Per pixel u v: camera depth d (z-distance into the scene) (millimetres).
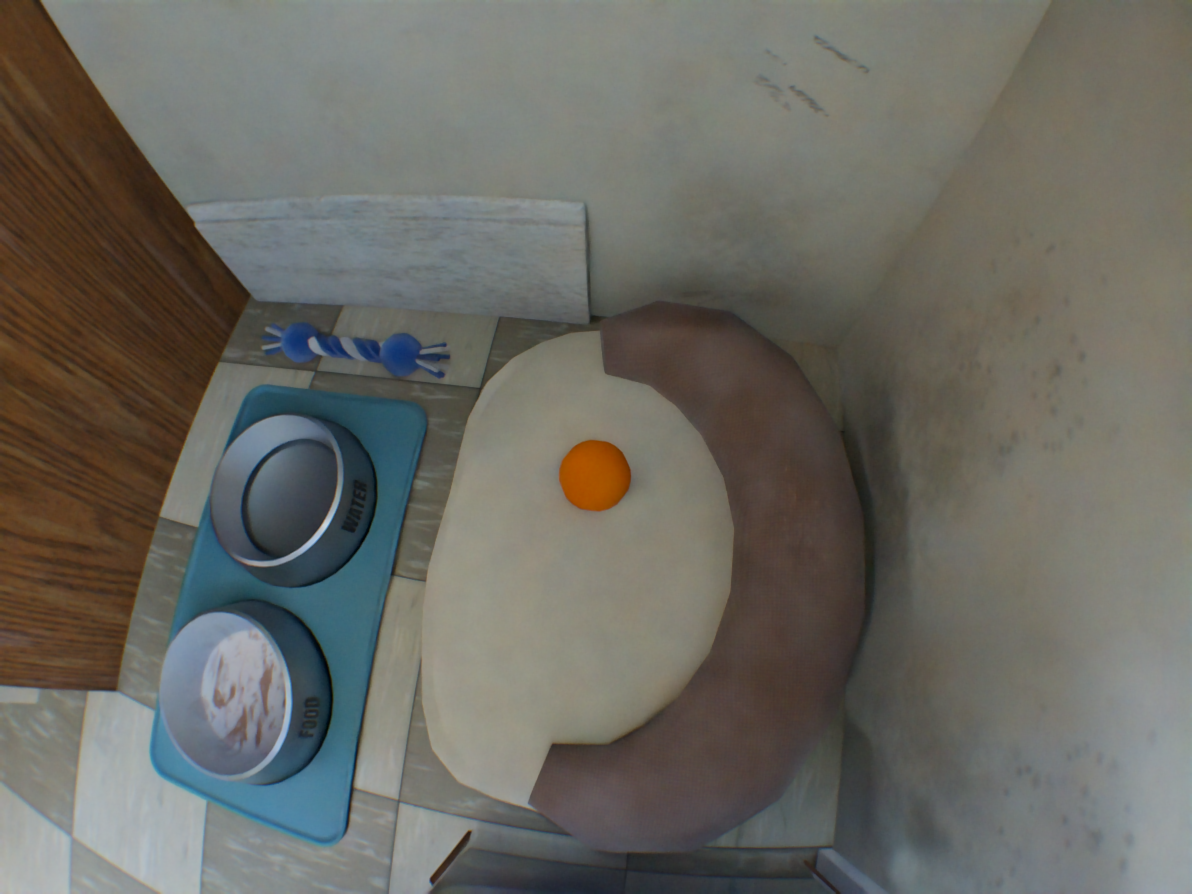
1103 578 199
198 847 370
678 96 361
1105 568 199
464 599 450
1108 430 210
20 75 234
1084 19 195
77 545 394
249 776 367
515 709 411
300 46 324
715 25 303
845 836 391
